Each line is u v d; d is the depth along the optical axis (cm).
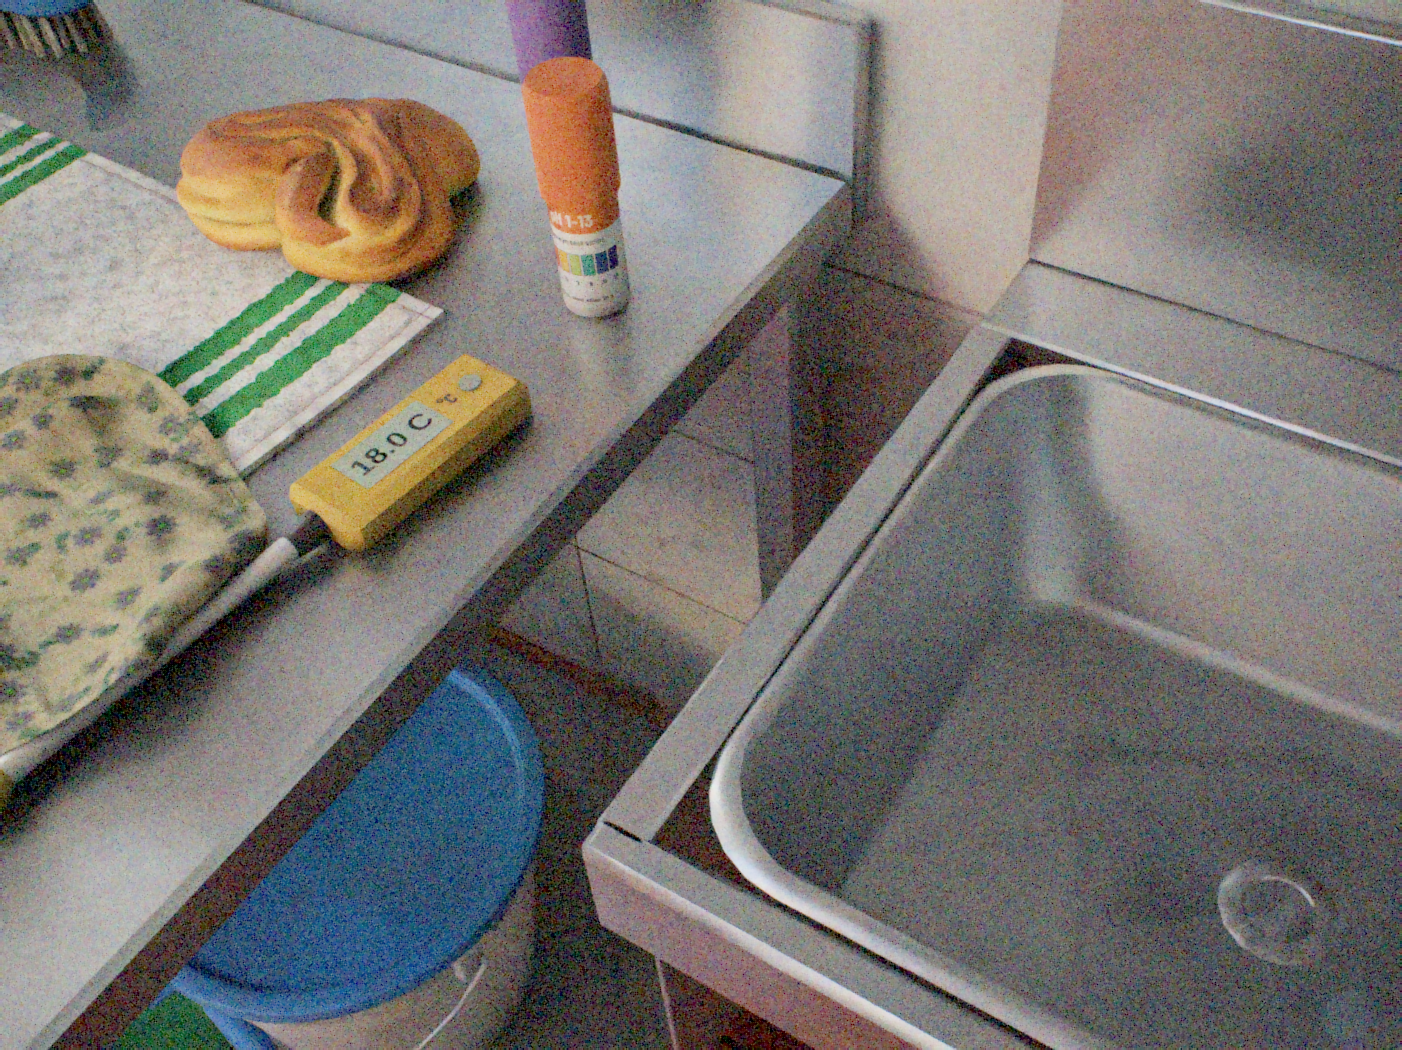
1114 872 62.7
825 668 57.0
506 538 58.5
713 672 55.7
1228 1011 58.2
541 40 67.1
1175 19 60.0
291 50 88.0
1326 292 64.7
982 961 60.2
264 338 67.7
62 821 50.2
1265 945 59.9
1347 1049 56.8
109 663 52.2
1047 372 66.8
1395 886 61.6
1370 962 59.3
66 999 45.5
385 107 74.0
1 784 49.6
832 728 58.7
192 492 60.2
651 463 107.4
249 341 67.7
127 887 48.2
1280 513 64.7
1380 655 65.5
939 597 65.1
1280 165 61.8
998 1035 45.2
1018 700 69.3
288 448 62.9
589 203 63.0
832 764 59.4
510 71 84.0
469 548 58.2
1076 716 68.5
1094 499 69.7
